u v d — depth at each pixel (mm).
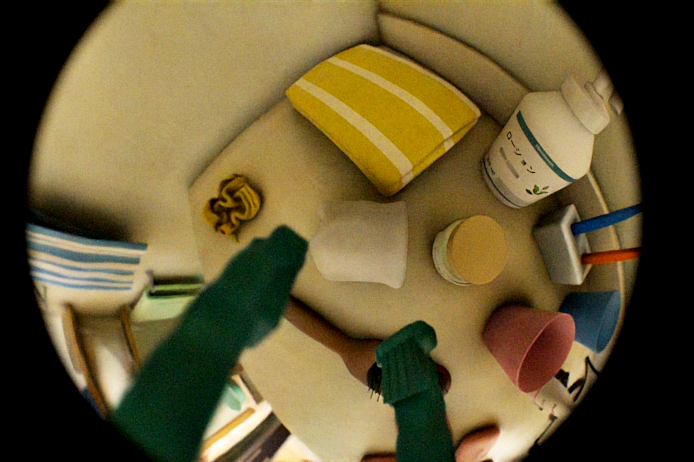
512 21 51
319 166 231
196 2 76
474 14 83
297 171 239
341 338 163
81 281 136
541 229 116
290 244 63
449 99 153
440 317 152
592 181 56
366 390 151
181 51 124
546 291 110
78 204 120
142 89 124
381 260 120
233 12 119
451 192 177
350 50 211
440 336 147
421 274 169
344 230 131
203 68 167
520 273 131
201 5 84
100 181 150
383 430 125
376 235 123
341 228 132
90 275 154
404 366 61
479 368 118
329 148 233
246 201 236
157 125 184
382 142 163
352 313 180
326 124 191
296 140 253
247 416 770
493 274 104
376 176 168
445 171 183
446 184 180
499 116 159
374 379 131
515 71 99
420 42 182
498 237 108
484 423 79
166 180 273
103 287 207
